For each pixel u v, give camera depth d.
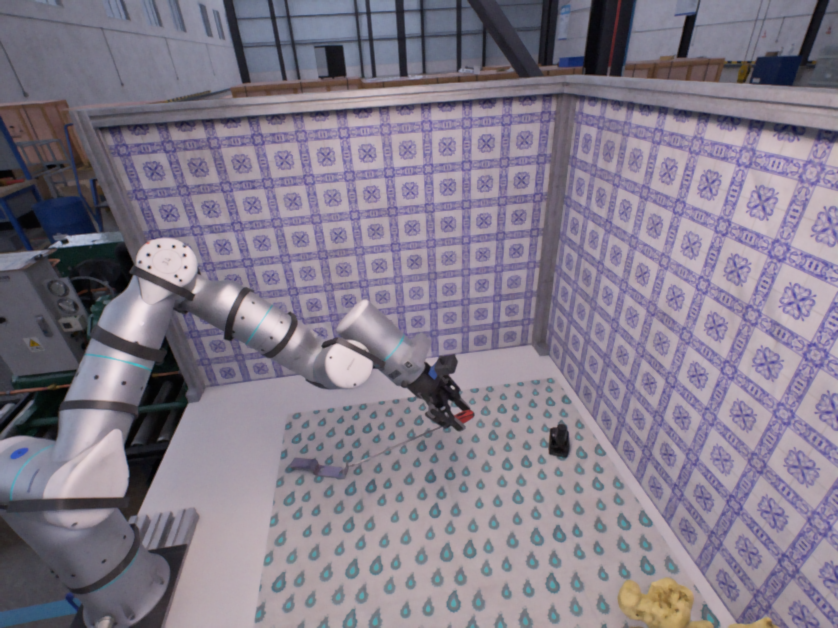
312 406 1.434
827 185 0.580
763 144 0.664
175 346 1.409
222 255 1.313
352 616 0.885
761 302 0.700
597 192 1.143
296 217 1.285
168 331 1.376
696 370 0.863
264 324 0.905
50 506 0.624
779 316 0.672
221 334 1.452
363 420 1.364
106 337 0.724
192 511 1.071
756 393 0.731
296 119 1.151
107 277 2.349
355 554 0.995
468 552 0.985
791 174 0.627
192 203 1.223
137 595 0.853
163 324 0.792
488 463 1.195
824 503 0.637
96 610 0.822
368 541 1.021
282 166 1.206
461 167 1.279
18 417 2.147
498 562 0.962
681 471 0.945
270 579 0.957
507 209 1.367
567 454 1.189
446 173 1.282
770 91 0.602
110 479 0.699
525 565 0.953
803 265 0.625
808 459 0.654
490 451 1.231
